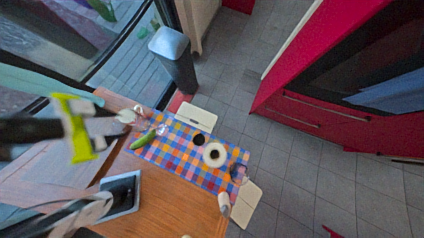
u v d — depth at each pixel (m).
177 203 0.507
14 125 0.211
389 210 1.194
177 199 0.511
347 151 1.287
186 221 0.491
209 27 1.801
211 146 0.347
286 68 0.796
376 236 1.143
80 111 0.278
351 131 0.928
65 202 0.515
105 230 0.488
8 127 0.212
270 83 1.027
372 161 1.297
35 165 0.529
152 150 0.565
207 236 0.479
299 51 0.718
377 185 1.241
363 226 1.155
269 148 1.313
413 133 0.762
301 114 0.953
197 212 0.499
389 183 1.250
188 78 1.147
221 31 1.784
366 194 1.218
